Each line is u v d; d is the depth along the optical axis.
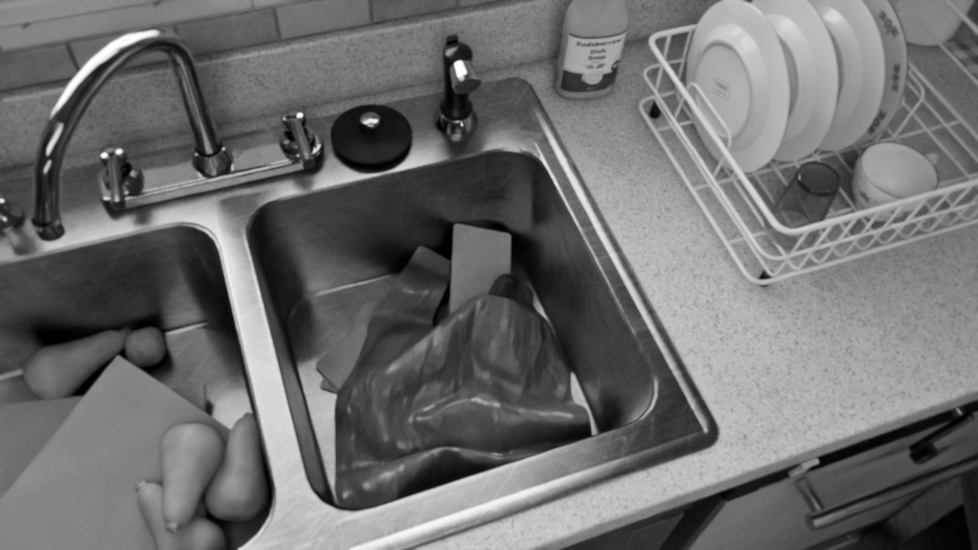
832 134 0.996
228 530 0.953
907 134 1.086
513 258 1.193
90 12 0.891
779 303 0.947
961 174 1.080
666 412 0.858
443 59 0.984
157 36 0.795
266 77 1.014
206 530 0.893
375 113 1.025
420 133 1.059
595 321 0.994
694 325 0.923
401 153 1.025
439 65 1.096
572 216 0.998
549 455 0.824
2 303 0.957
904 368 0.908
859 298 0.958
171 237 0.971
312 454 0.929
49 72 0.922
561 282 1.069
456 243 1.123
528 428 1.000
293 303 1.122
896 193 1.005
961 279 0.982
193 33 0.946
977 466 1.086
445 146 1.049
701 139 1.087
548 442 1.013
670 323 0.923
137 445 0.933
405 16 1.030
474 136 1.062
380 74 1.073
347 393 1.019
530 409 1.003
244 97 1.026
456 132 1.054
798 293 0.957
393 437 1.005
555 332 1.125
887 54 0.929
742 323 0.929
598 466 0.820
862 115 0.946
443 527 0.775
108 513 0.901
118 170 0.905
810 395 0.882
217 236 0.950
